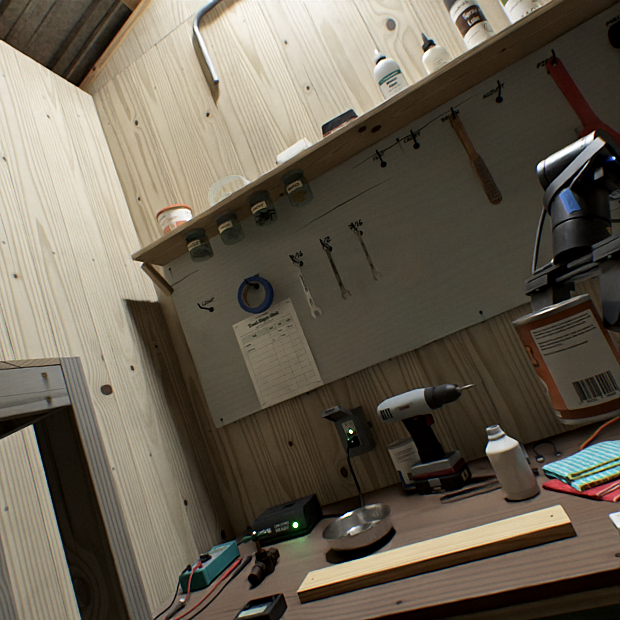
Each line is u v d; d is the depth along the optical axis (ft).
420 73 4.042
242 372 4.433
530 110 3.590
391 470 3.934
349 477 4.071
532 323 1.392
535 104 3.579
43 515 2.898
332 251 4.152
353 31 4.309
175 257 4.797
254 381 4.373
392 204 3.966
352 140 3.863
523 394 3.581
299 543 3.325
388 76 3.743
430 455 3.291
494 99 3.697
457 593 1.867
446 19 3.983
